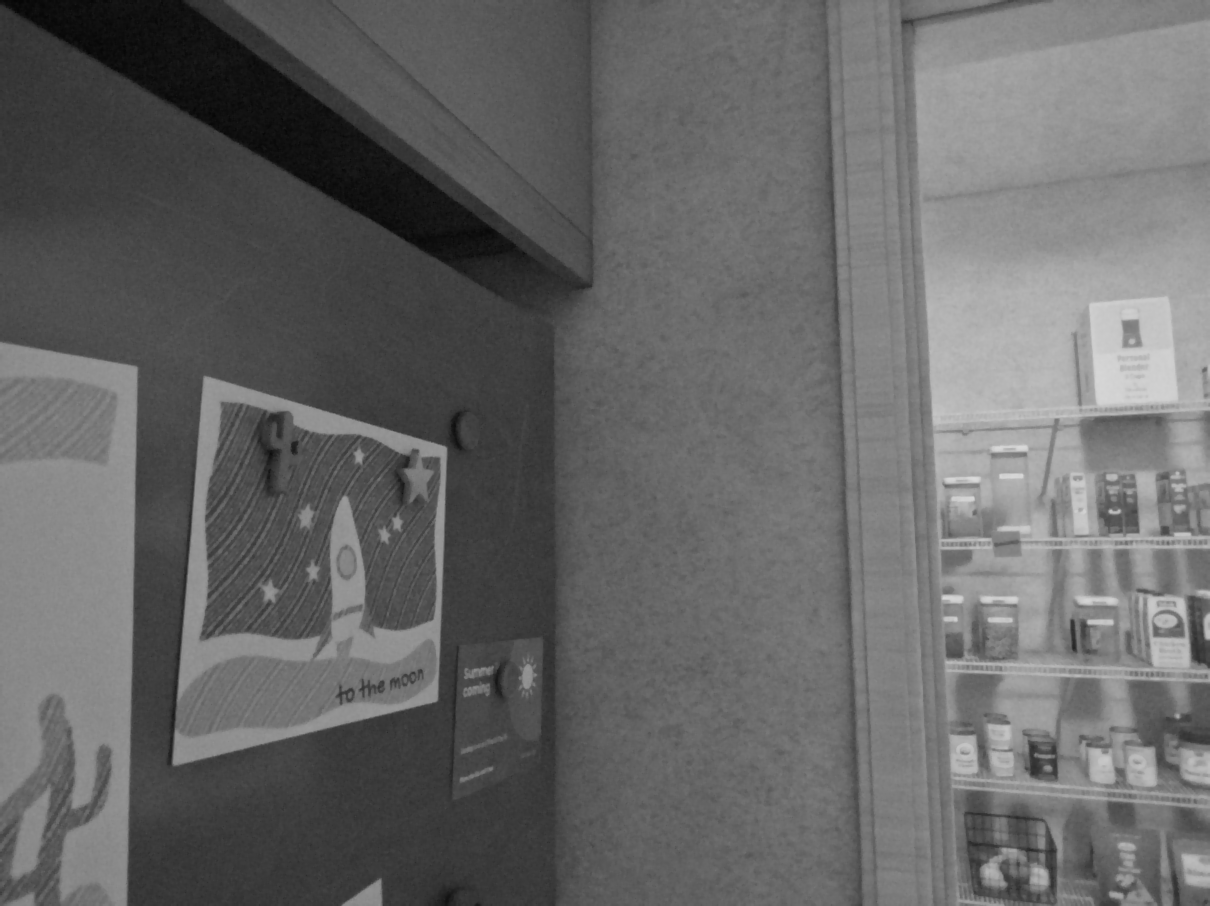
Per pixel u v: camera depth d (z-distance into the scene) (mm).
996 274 2965
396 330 570
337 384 508
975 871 2637
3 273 322
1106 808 2696
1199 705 2642
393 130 540
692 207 850
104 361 361
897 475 746
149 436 381
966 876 2808
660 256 856
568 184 824
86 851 342
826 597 769
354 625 511
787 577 782
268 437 441
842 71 796
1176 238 2793
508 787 692
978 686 2853
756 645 785
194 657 397
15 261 327
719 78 854
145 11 533
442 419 621
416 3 574
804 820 756
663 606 818
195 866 394
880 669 732
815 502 781
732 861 773
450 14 617
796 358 800
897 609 732
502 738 685
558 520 863
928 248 3050
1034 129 2546
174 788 385
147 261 384
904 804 714
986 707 2839
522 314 760
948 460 2956
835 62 802
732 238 832
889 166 775
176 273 399
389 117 536
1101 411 2567
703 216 845
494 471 695
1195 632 2415
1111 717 2717
